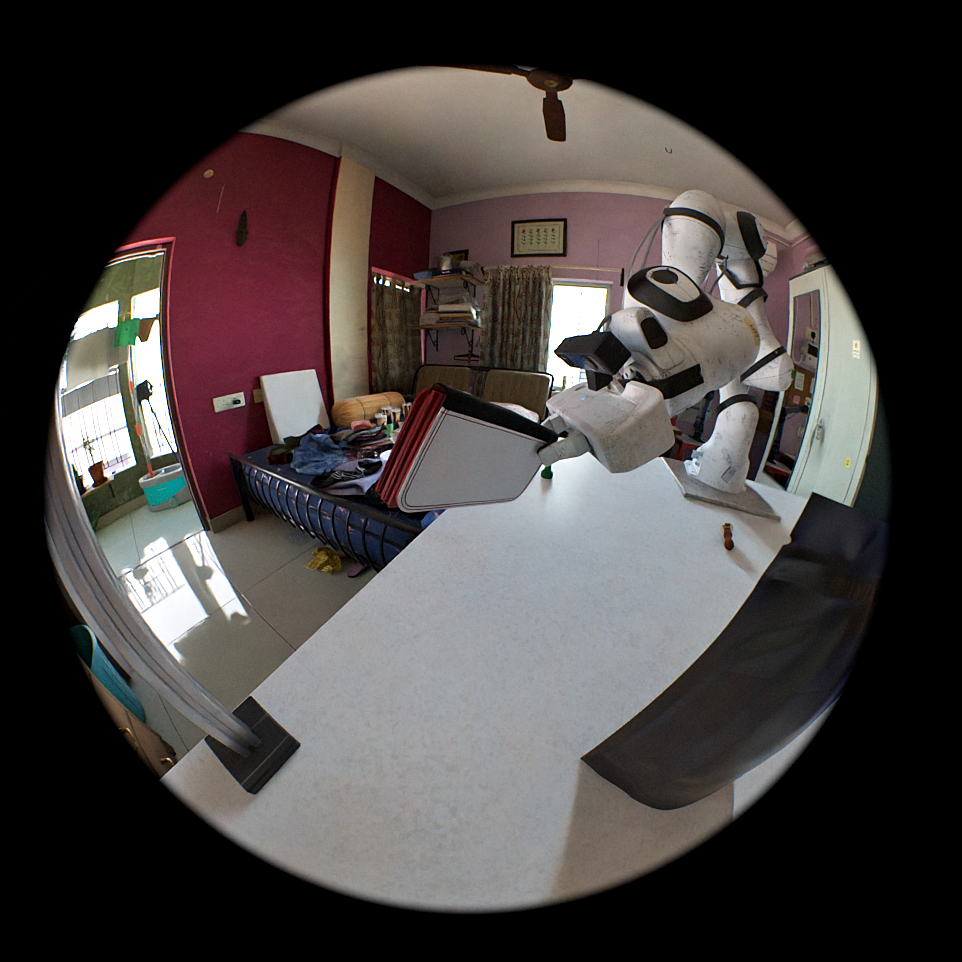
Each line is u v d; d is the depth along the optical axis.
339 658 0.215
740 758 0.059
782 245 0.962
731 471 0.548
